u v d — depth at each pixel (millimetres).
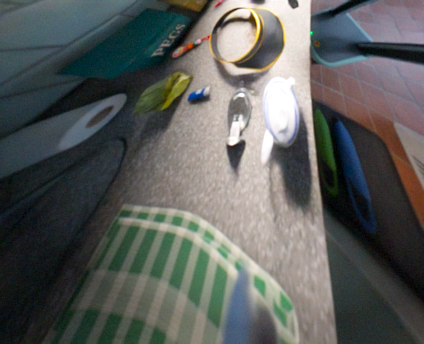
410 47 589
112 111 274
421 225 743
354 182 713
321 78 962
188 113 262
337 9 922
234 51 315
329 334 189
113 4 310
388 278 677
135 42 277
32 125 269
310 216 207
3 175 240
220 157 232
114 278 209
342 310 569
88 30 296
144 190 233
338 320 553
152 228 215
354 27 931
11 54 257
